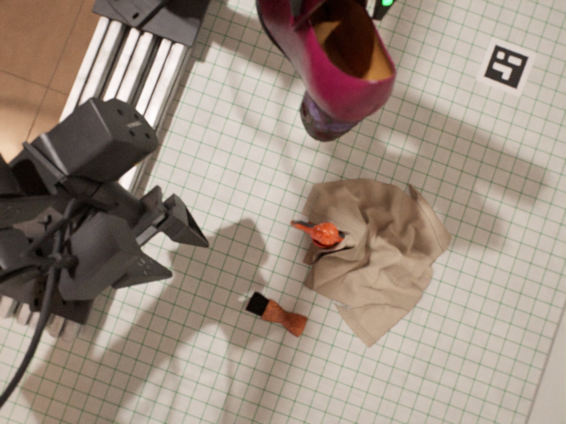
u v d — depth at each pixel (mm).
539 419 568
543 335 593
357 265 593
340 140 604
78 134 270
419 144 605
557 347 583
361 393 588
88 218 297
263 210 599
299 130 604
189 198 599
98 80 565
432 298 595
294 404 587
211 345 590
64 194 307
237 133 604
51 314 574
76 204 291
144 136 308
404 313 591
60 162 280
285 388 588
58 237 272
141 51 567
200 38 610
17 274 415
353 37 303
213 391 587
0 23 1402
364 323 590
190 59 608
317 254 554
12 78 1394
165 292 593
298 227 495
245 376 588
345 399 587
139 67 566
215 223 597
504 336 593
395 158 603
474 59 611
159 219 350
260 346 590
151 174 600
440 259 597
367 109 241
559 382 558
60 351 588
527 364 591
